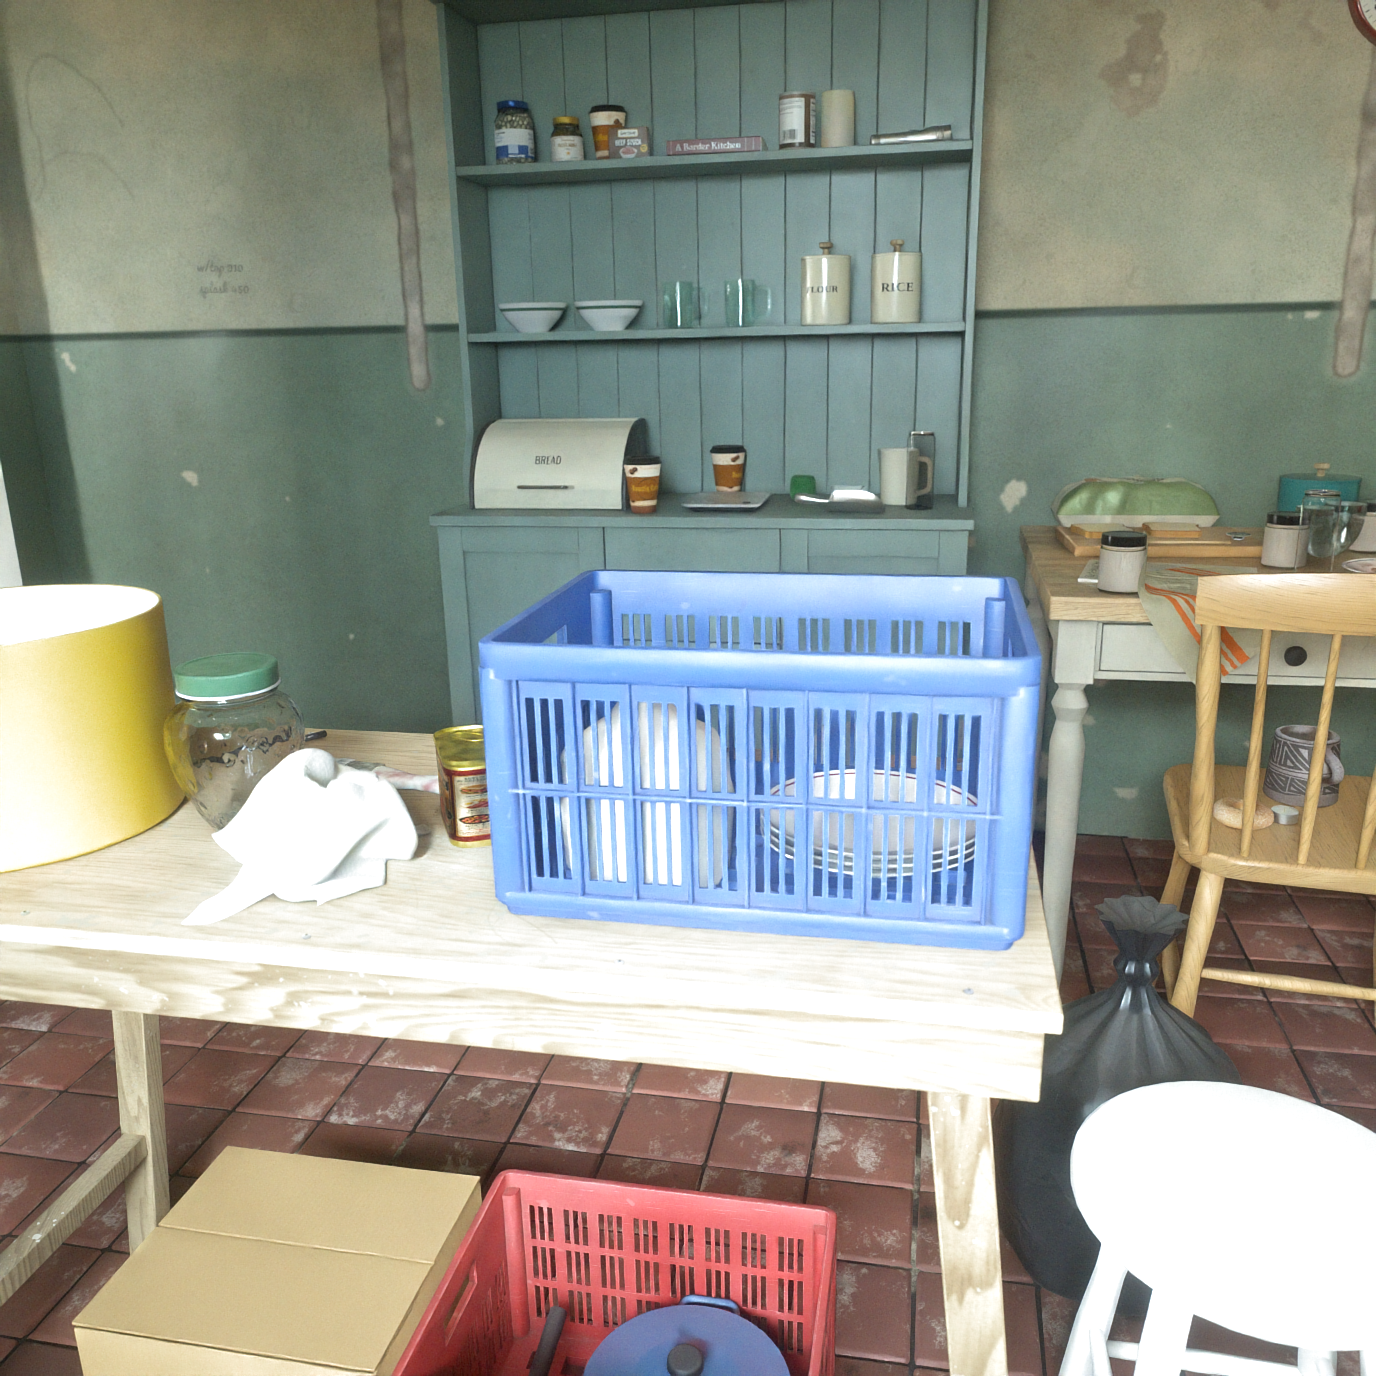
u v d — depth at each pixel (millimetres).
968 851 933
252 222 2906
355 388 2972
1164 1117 1148
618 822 909
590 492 2596
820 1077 838
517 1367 1415
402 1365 1143
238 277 2952
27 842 1022
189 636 3264
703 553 2492
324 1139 1851
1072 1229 1421
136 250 2985
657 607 1132
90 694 1032
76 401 3134
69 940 924
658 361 2790
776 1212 1346
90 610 1234
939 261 2607
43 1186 1760
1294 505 2419
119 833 1076
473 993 876
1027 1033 797
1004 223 2578
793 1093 1939
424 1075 2008
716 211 2669
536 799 996
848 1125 1857
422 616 3110
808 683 822
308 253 2900
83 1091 1990
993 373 2668
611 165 2515
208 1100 1953
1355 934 2409
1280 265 2497
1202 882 1771
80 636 1017
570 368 2832
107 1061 2068
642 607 1135
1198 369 2583
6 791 1004
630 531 2510
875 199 2601
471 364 2706
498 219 2769
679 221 2691
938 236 2593
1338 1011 2139
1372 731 2722
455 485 2992
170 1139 1858
